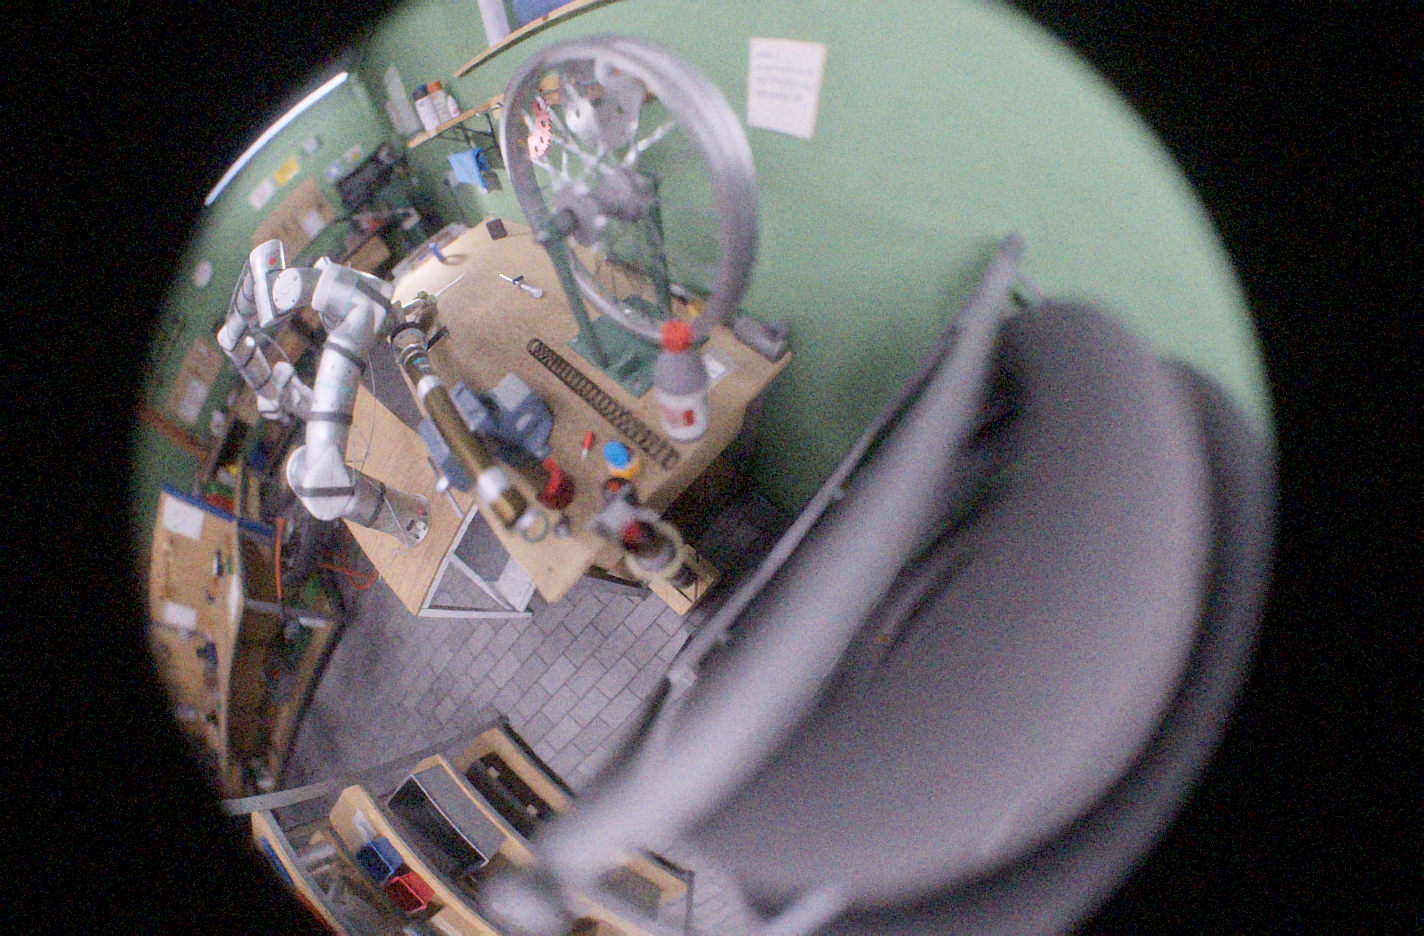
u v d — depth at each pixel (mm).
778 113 267
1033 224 178
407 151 893
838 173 309
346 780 315
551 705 1227
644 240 695
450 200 1189
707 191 470
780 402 876
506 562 1290
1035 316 127
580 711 1223
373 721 1095
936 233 289
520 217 943
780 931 67
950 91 116
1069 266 175
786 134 295
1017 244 194
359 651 1240
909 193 269
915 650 82
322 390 349
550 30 185
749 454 1136
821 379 694
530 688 1255
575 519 578
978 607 68
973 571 81
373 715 1109
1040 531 62
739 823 85
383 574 706
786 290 564
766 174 377
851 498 537
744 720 104
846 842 55
